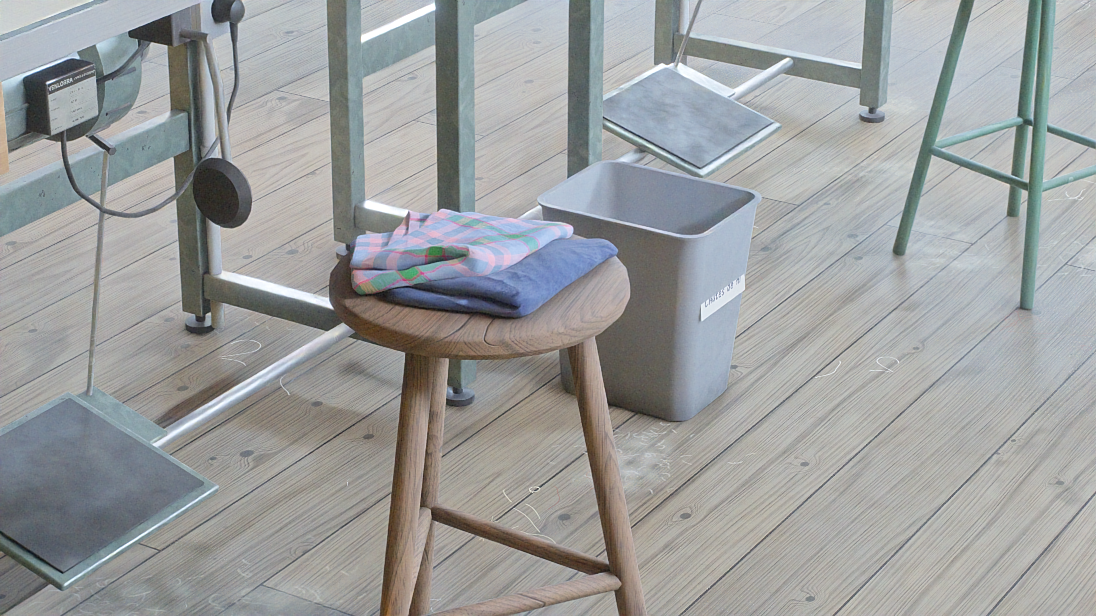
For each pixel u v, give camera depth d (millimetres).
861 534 3293
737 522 3320
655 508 3354
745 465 3467
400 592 2681
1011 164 4533
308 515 3331
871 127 4705
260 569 3201
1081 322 3908
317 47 5117
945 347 3821
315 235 4210
